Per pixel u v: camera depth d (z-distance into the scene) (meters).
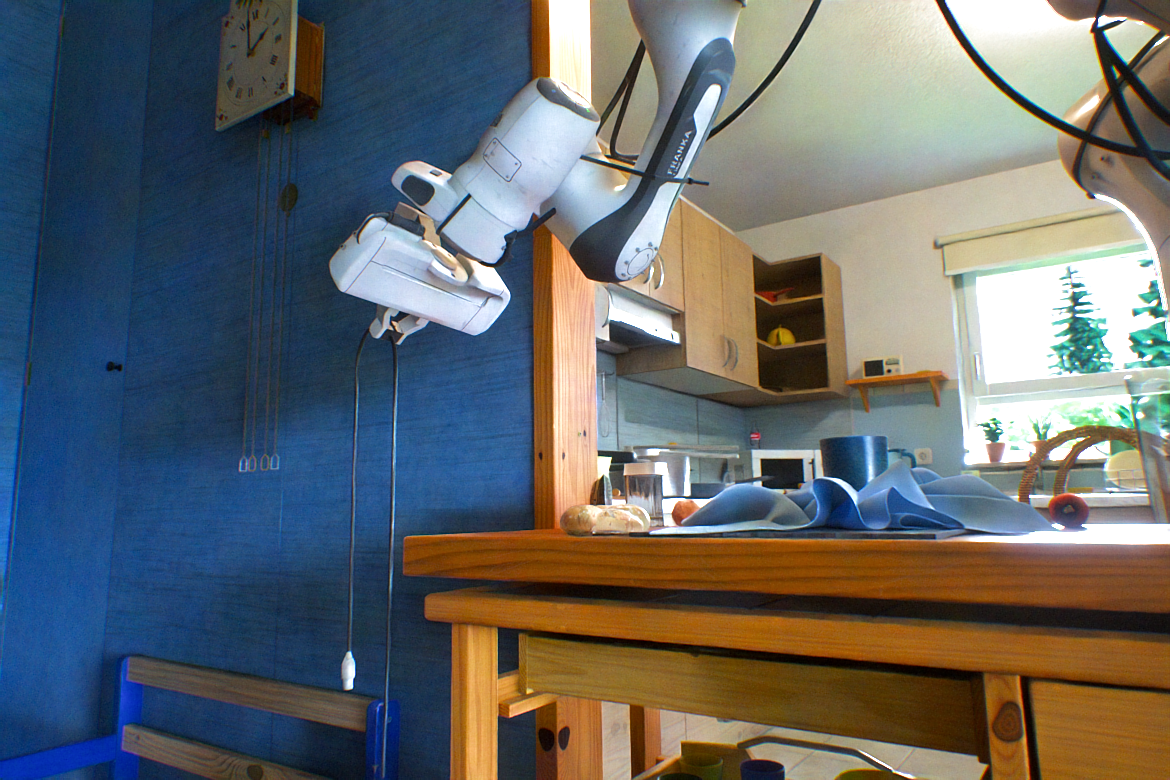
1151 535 0.561
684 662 0.692
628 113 3.315
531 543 0.715
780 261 4.225
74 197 2.038
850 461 0.914
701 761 0.878
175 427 1.618
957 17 2.693
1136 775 0.451
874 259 4.268
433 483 1.180
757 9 2.635
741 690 0.660
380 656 1.200
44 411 1.986
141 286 1.773
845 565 0.556
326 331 1.371
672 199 0.779
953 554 0.517
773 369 4.507
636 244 0.775
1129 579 0.462
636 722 1.000
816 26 2.732
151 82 1.866
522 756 1.029
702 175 3.944
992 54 2.918
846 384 4.078
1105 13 0.573
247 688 1.283
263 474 1.426
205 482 1.530
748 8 2.629
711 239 3.583
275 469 1.317
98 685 1.671
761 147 3.646
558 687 0.764
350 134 1.400
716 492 2.897
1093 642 0.462
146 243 1.784
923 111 3.333
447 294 0.826
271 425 1.430
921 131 3.512
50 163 2.155
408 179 0.753
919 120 3.411
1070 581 0.479
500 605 0.715
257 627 1.382
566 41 1.186
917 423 4.034
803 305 4.225
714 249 3.600
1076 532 0.639
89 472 1.809
